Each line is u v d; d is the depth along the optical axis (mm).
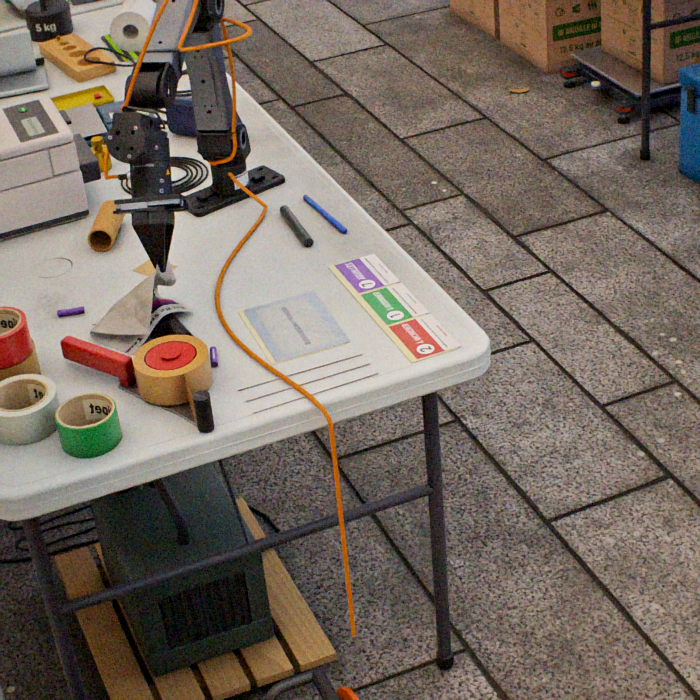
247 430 1998
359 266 2330
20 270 2420
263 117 2861
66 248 2471
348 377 2073
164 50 2172
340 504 2083
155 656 2515
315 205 2506
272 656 2567
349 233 2430
